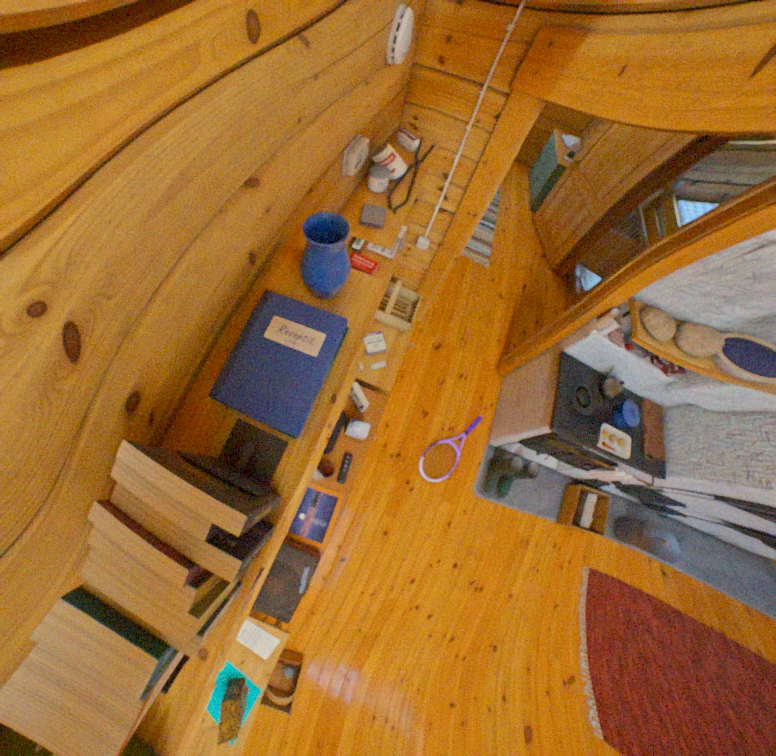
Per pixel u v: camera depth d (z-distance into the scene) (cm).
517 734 157.9
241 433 46.3
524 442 188.6
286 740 150.2
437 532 207.7
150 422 40.1
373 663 167.8
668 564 197.4
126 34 15.7
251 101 29.4
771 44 60.3
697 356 105.4
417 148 100.5
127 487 23.6
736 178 291.6
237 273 48.8
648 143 172.8
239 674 110.1
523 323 273.6
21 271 15.4
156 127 20.7
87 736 18.8
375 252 120.2
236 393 44.6
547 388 175.3
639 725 165.1
